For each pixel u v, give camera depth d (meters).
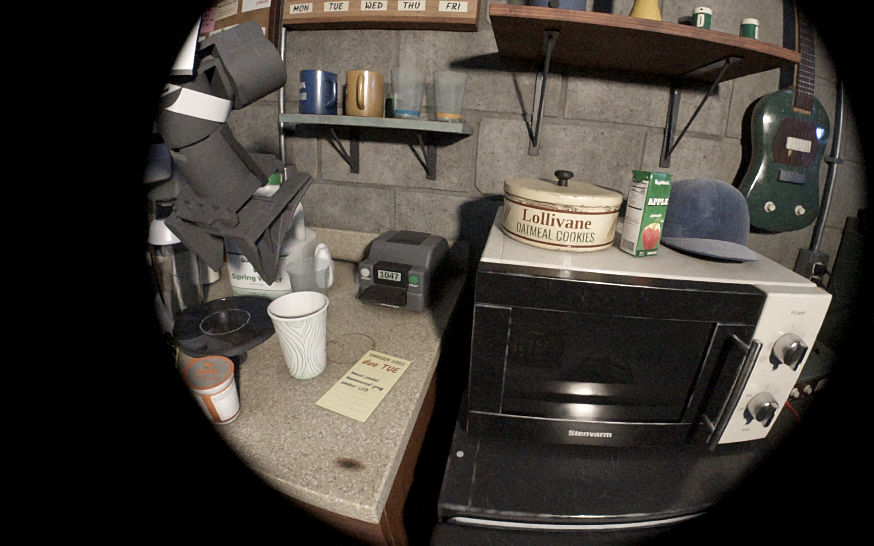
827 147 0.716
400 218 0.820
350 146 0.776
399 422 0.368
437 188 0.796
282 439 0.313
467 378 0.537
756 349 0.310
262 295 0.577
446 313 0.628
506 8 0.450
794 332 0.350
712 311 0.348
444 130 0.613
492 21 0.479
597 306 0.352
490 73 0.726
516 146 0.762
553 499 0.338
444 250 0.714
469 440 0.415
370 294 0.574
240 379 0.386
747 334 0.353
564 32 0.500
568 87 0.725
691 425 0.389
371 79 0.636
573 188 0.473
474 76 0.729
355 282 0.717
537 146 0.754
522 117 0.751
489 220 0.809
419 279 0.589
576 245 0.423
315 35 0.722
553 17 0.450
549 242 0.424
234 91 0.241
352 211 0.822
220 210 0.242
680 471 0.372
